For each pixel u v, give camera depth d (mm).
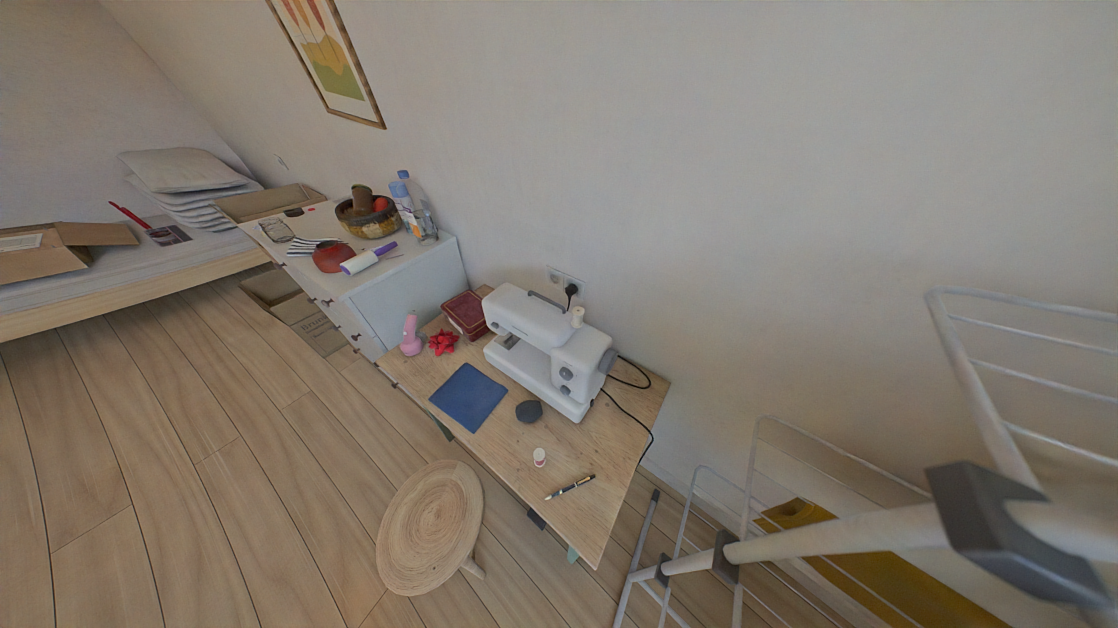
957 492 223
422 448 1441
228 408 1627
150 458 1470
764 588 1111
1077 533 191
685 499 1287
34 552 1273
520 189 822
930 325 482
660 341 839
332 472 1378
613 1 475
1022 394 482
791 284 550
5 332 1733
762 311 611
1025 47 334
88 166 2189
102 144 2192
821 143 428
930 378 524
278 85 1351
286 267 1284
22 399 1723
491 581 1105
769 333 631
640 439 764
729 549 468
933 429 570
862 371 573
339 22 866
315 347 1776
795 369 646
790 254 523
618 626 1019
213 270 2107
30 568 1243
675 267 669
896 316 496
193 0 1338
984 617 474
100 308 1871
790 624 1060
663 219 620
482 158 843
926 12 346
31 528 1326
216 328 2053
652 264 702
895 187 417
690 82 470
